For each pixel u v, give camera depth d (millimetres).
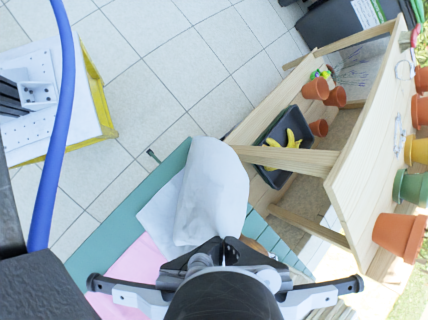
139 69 880
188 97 1007
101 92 701
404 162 500
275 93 894
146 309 75
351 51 1546
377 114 337
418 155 444
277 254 402
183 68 980
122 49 831
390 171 412
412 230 287
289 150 427
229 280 66
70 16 690
